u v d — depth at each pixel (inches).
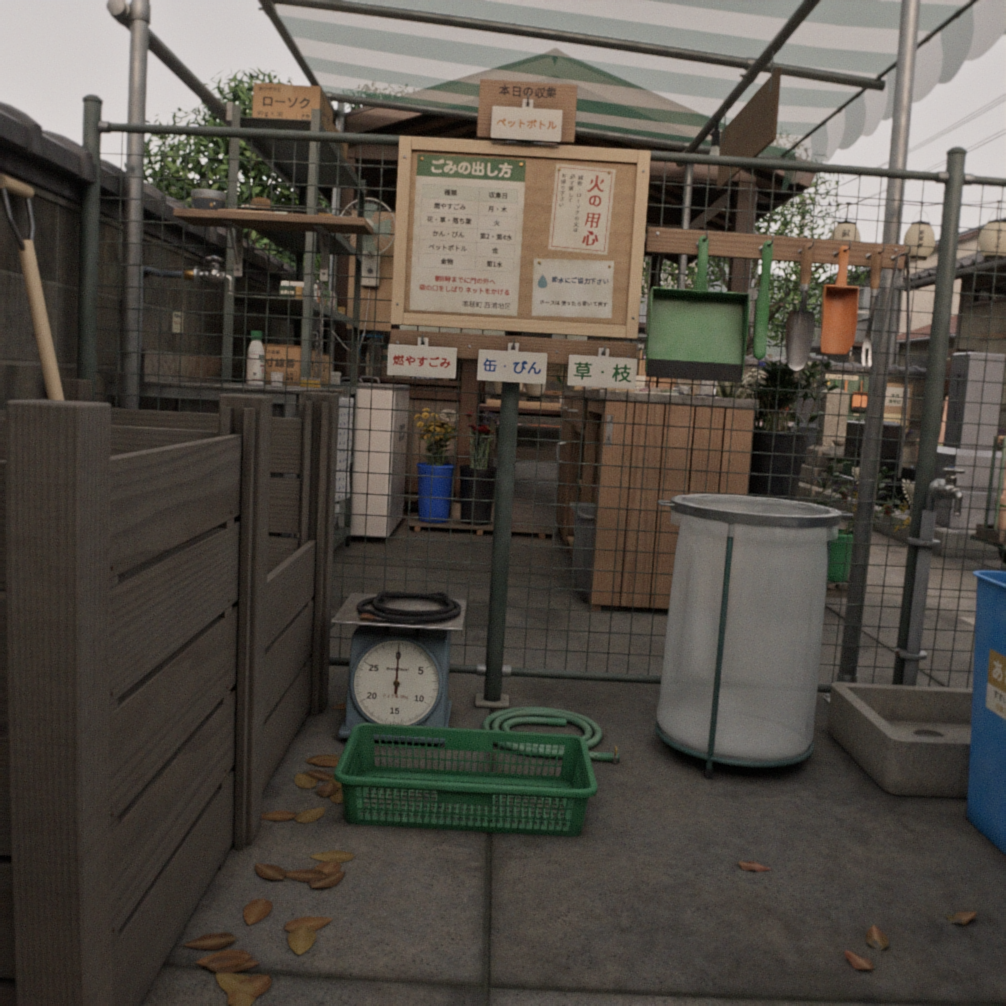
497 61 171.42
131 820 45.50
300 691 87.19
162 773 50.02
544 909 60.22
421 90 196.40
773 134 139.90
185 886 54.71
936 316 94.43
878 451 101.73
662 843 70.17
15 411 35.00
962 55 129.69
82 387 90.50
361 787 69.72
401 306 93.09
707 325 92.50
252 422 61.87
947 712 95.35
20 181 83.07
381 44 171.27
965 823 75.96
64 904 37.30
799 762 87.65
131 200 98.63
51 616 35.91
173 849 52.19
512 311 93.41
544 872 64.95
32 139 78.99
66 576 35.73
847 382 442.83
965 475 226.39
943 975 54.81
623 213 92.32
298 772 79.12
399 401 198.12
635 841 70.28
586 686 107.22
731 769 85.16
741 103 176.70
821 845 71.04
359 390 188.26
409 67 181.17
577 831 70.52
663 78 169.10
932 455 95.69
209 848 59.43
